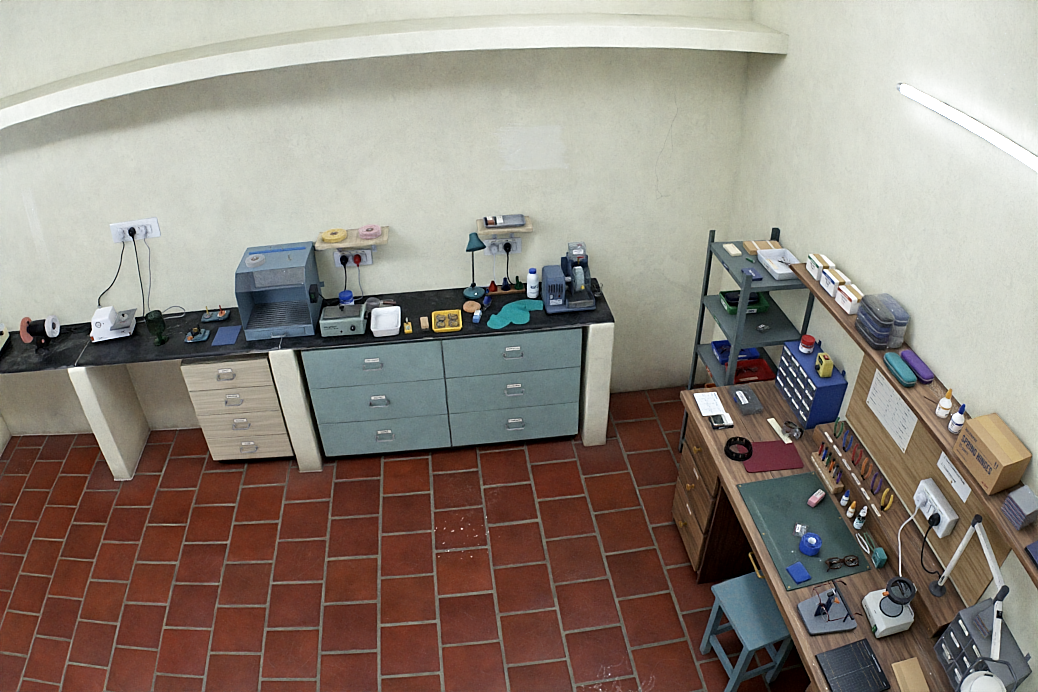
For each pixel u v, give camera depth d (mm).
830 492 2410
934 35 1804
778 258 2979
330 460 3685
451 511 3400
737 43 2761
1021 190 1548
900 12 1953
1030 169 1495
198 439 3778
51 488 3311
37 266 3118
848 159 2461
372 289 3582
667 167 3476
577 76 3151
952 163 1848
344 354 3280
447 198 3382
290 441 3561
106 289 3288
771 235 3143
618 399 4165
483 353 3405
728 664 2482
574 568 3107
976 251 1788
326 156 3159
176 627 2681
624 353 4068
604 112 3269
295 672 2570
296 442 3488
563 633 2808
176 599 2813
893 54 2051
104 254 3182
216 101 2907
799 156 2848
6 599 2583
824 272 2492
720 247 3066
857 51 2270
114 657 2469
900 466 2244
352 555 3137
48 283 3187
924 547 2063
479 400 3557
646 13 3028
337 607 2878
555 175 3408
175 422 3824
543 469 3663
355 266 3495
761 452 2600
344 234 3272
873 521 2209
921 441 2115
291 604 2870
